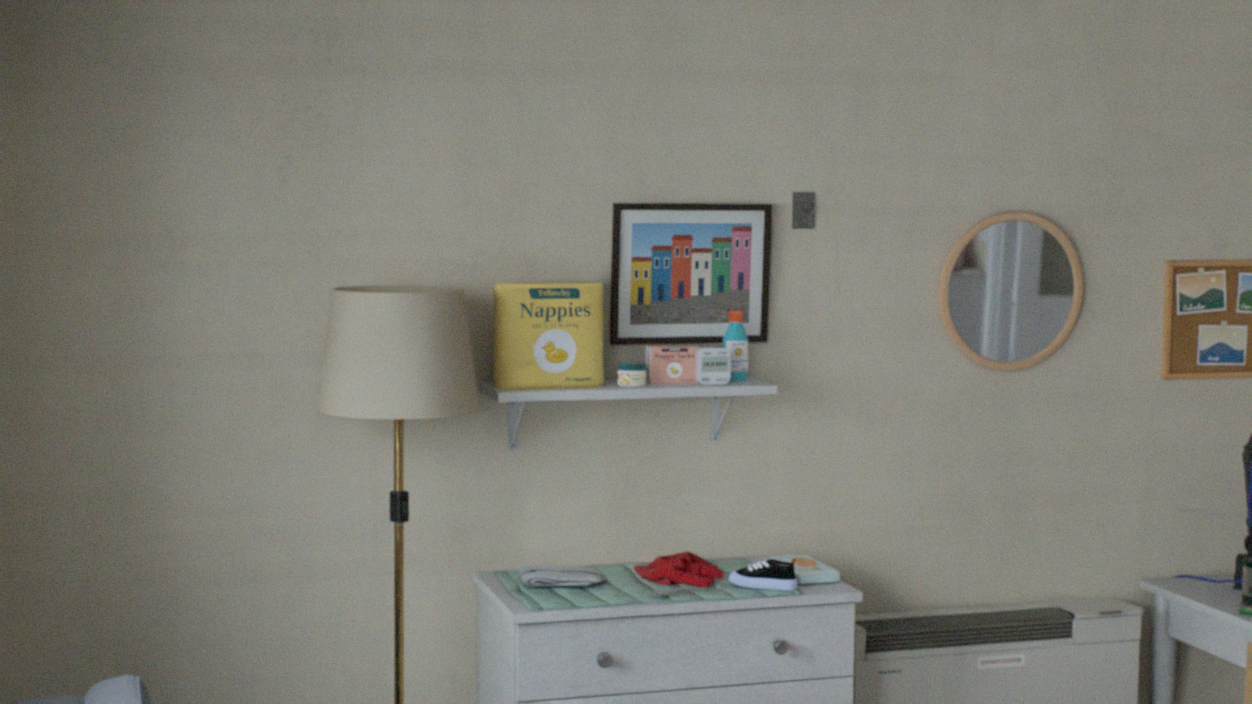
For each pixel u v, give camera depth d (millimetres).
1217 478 4702
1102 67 4491
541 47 4065
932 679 4322
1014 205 4454
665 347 4102
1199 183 4604
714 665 3871
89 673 3897
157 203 3849
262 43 3883
